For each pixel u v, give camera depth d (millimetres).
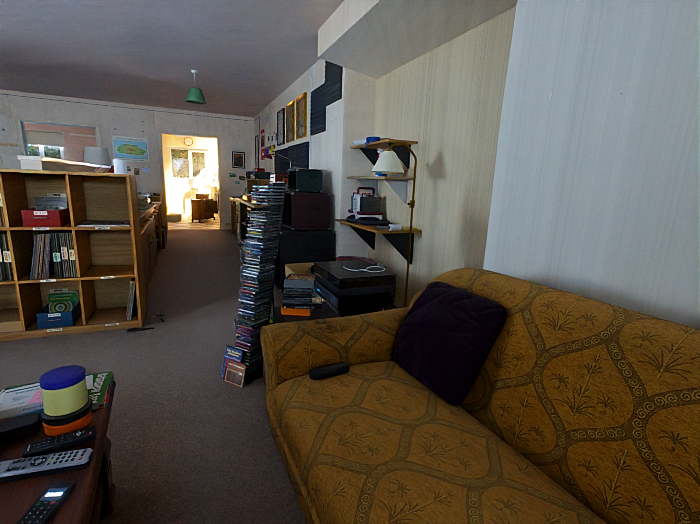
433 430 1164
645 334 1002
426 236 3117
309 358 1480
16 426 990
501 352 1310
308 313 1836
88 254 2908
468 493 914
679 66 1214
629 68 1345
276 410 1349
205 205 10308
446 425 1193
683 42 1203
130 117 7535
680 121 1217
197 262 5171
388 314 1722
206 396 2005
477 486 939
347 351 1550
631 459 929
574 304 1194
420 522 834
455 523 832
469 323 1345
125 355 2431
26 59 4842
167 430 1729
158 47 4133
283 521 1291
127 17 3395
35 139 10405
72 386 1010
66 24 3632
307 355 1478
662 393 915
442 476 965
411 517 846
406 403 1303
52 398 991
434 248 3023
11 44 4299
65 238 2598
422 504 879
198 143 11627
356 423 1178
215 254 5764
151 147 7778
